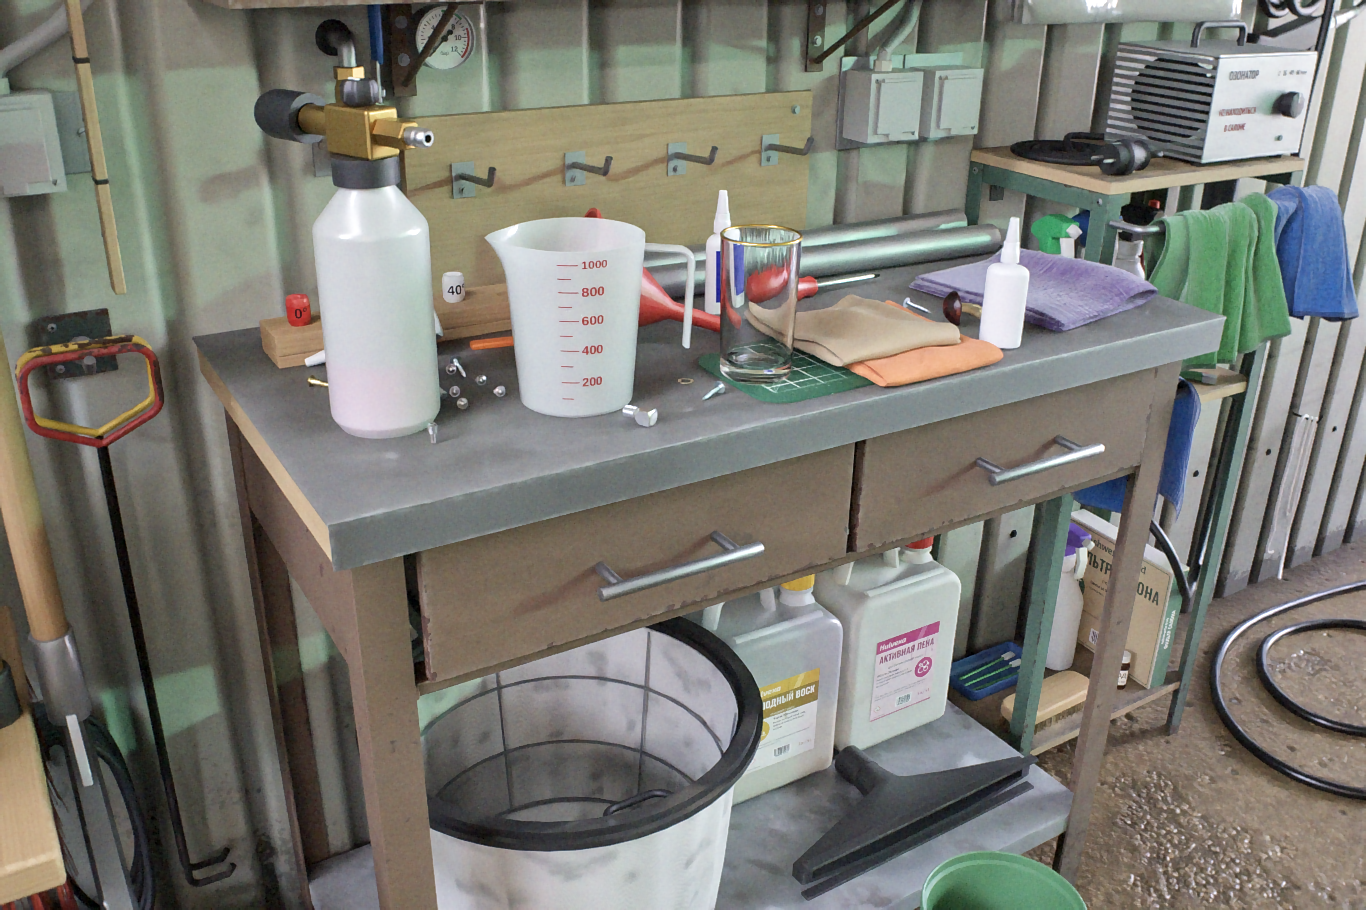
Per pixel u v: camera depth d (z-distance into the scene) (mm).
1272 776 1894
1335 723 1993
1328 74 1983
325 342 918
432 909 1019
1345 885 1677
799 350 1133
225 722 1321
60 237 1057
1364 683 2132
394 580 883
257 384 1037
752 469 1019
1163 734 1992
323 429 950
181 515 1210
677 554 1009
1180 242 1423
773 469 1032
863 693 1604
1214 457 2209
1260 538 2417
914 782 1532
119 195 1071
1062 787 1593
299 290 1202
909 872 1446
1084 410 1233
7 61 962
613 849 1123
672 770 1462
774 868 1450
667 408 1003
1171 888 1669
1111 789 1864
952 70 1465
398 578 884
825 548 1102
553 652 992
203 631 1268
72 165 1038
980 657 1976
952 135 1503
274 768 1375
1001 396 1123
